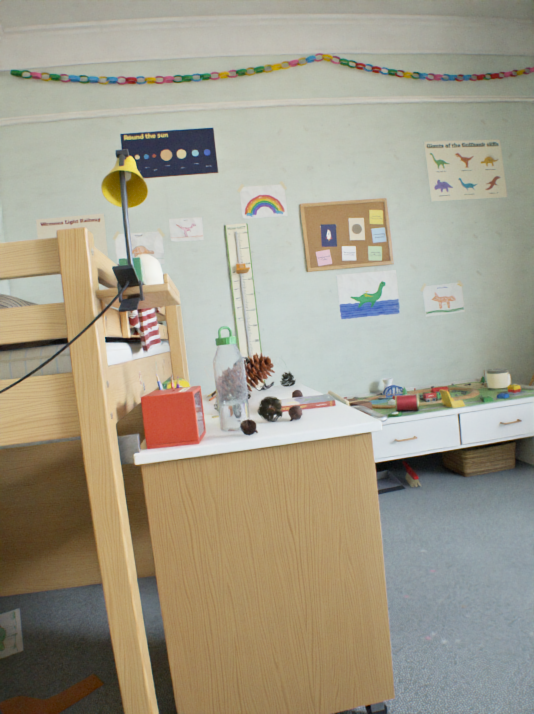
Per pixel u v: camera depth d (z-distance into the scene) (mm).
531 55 3122
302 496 942
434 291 3061
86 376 801
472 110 3078
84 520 1757
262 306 2914
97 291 820
